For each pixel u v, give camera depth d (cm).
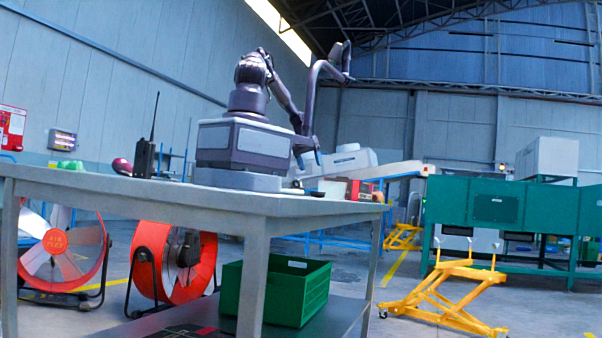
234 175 109.3
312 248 746.6
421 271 520.8
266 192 112.8
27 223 249.3
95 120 743.9
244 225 89.6
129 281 246.2
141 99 864.0
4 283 109.5
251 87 118.1
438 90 1871.3
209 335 162.0
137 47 832.5
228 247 644.5
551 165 485.8
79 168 122.0
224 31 1163.8
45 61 617.3
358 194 227.8
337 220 153.6
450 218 516.8
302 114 168.3
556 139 486.3
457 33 1354.1
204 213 92.5
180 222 94.0
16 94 570.7
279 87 158.6
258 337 88.5
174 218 94.5
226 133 109.3
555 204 480.5
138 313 258.2
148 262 245.3
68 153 687.9
